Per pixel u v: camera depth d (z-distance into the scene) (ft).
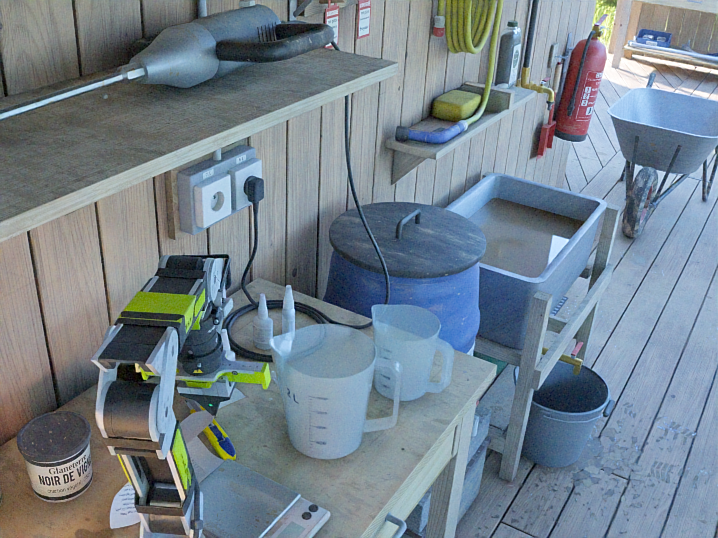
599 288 8.919
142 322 2.747
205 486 3.936
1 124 3.342
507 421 9.011
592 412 7.874
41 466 3.751
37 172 2.900
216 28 3.889
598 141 17.905
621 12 25.235
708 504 7.979
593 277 9.437
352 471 4.207
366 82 4.345
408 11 6.948
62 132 3.288
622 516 7.787
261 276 6.136
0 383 4.175
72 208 2.778
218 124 3.469
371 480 4.155
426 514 6.522
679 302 11.617
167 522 3.222
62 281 4.357
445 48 7.851
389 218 6.461
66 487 3.853
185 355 3.483
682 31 24.510
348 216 6.490
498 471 8.280
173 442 2.818
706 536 7.593
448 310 6.021
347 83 4.171
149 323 2.743
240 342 5.214
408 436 4.478
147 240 4.873
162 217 4.930
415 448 4.393
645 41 24.244
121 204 4.584
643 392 9.621
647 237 13.541
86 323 4.617
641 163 13.649
